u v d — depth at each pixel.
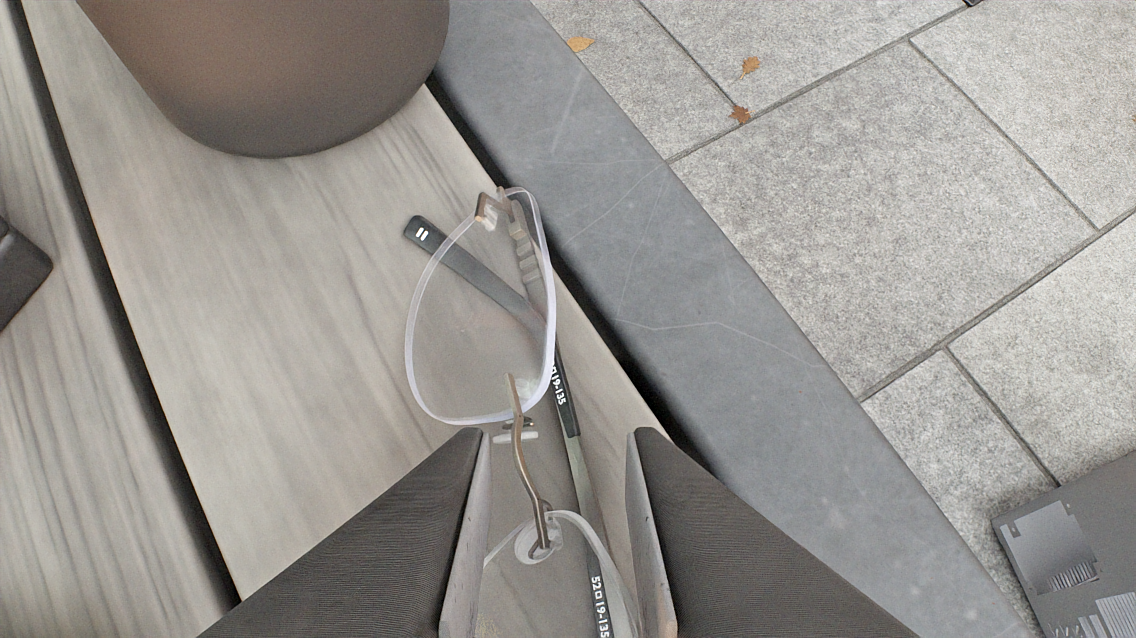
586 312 0.184
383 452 0.160
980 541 0.855
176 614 0.149
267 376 0.168
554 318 0.140
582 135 0.189
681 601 0.091
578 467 0.153
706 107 1.109
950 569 0.145
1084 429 0.898
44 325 0.176
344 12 0.152
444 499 0.112
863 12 1.171
